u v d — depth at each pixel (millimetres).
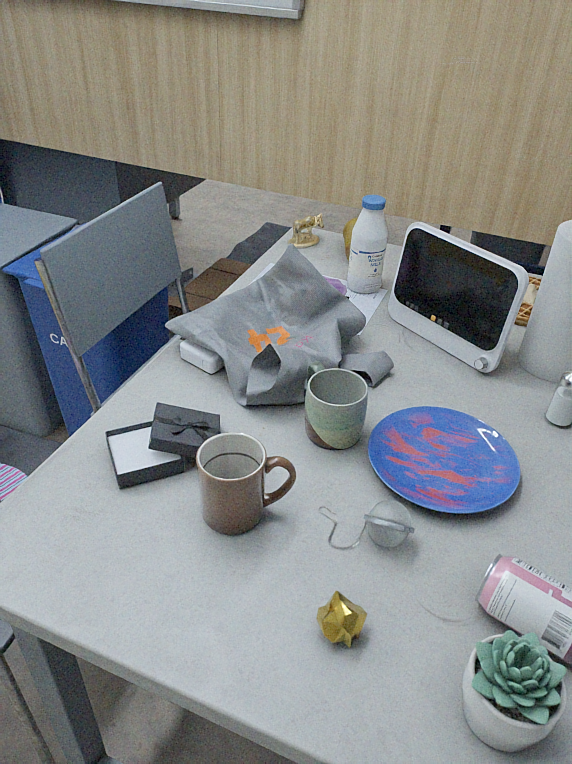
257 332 1026
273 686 594
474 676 537
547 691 524
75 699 904
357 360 982
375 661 618
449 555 723
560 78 1146
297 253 1032
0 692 1303
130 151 1605
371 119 1321
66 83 1570
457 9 1151
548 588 615
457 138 1273
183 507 766
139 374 976
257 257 2921
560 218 1278
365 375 993
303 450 853
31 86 1617
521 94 1185
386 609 664
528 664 534
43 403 1846
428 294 1049
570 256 889
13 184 1951
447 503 772
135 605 657
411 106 1275
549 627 599
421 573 702
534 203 1283
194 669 605
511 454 835
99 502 767
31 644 791
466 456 847
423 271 1045
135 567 695
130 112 1543
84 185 1840
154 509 761
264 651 622
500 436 861
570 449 874
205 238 3092
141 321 1622
